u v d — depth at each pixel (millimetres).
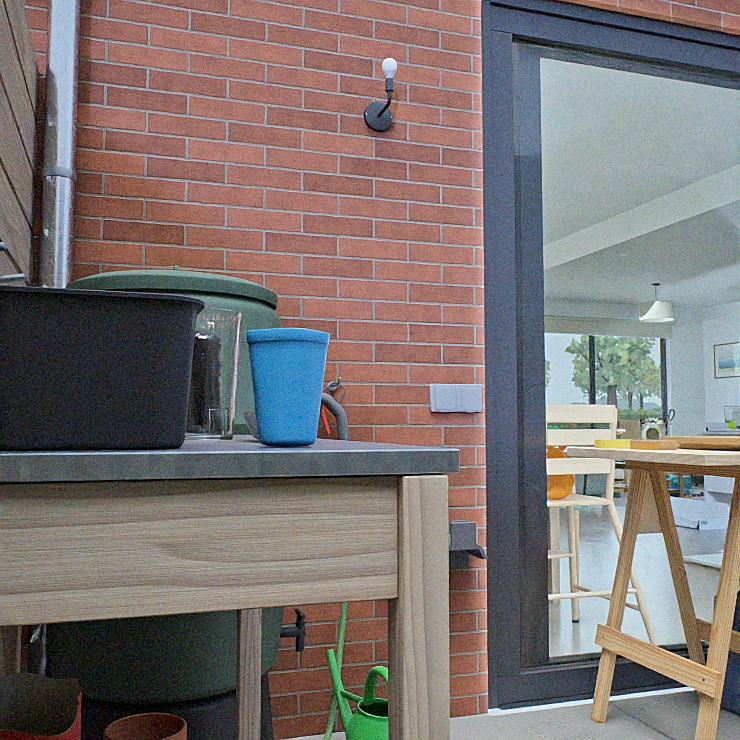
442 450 633
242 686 1409
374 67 2372
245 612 1419
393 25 2401
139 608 564
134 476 558
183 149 2177
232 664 1578
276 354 660
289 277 2247
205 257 2176
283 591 597
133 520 567
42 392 575
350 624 2234
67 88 2006
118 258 2104
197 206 2179
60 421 579
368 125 2347
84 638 1526
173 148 2169
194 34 2209
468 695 2330
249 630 1419
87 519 557
